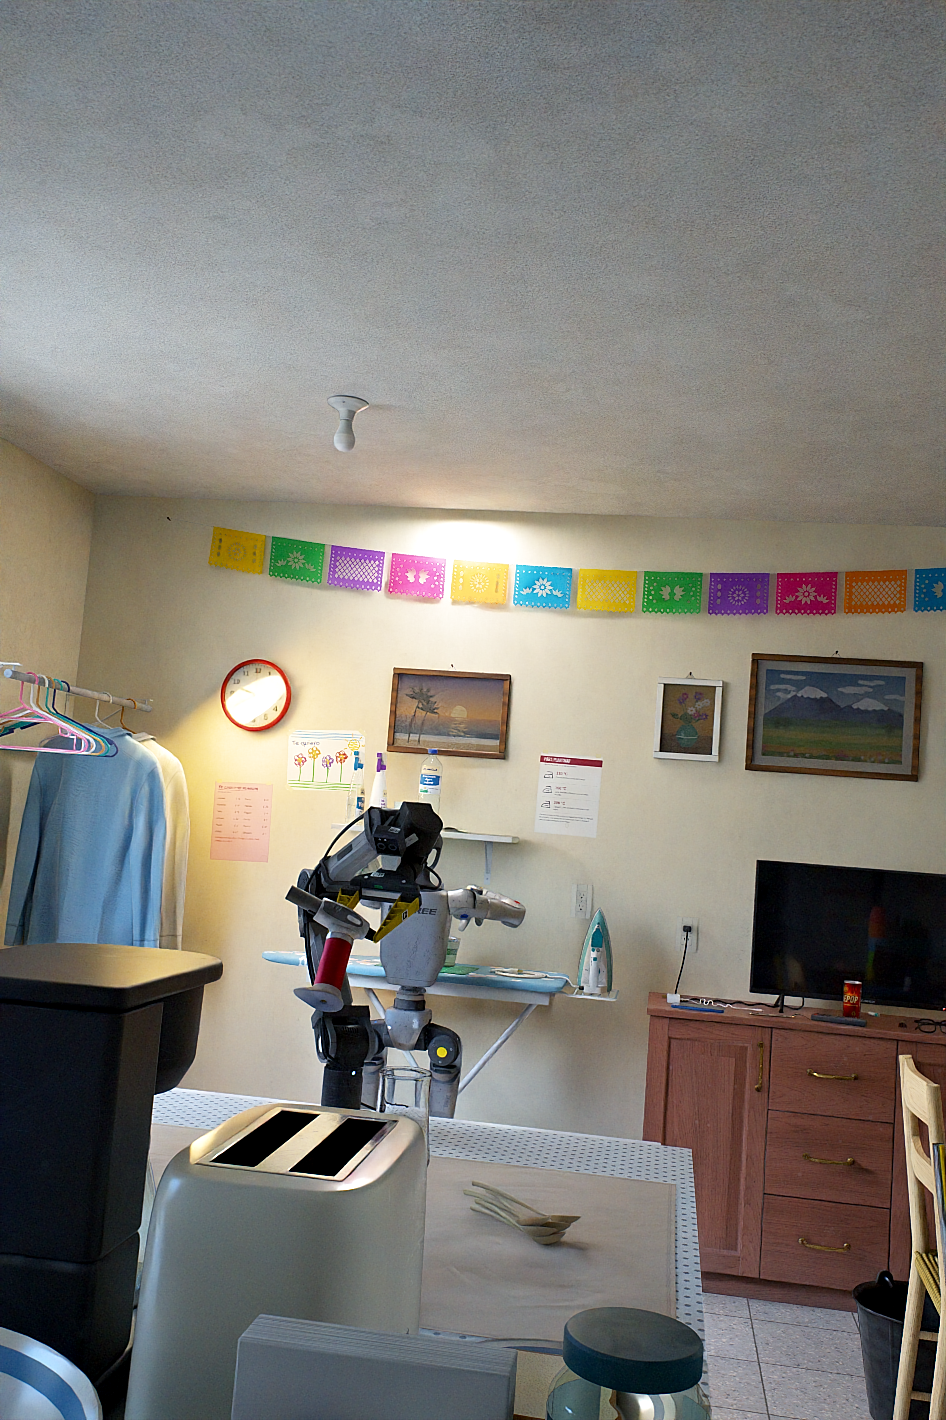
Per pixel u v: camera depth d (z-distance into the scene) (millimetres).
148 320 2960
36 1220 861
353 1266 812
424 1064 4315
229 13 1797
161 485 4489
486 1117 4267
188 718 4562
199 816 4519
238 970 4442
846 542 4289
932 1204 3668
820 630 4271
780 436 3442
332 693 4494
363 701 4475
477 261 2517
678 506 4238
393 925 1805
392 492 4339
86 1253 854
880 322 2662
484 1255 1474
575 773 4341
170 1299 811
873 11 1690
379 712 4463
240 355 3140
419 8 1753
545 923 4304
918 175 2083
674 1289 1412
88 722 4616
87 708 4622
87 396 3556
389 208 2328
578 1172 1865
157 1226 827
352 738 4466
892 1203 3682
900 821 4172
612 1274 1444
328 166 2195
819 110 1922
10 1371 711
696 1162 3773
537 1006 4280
